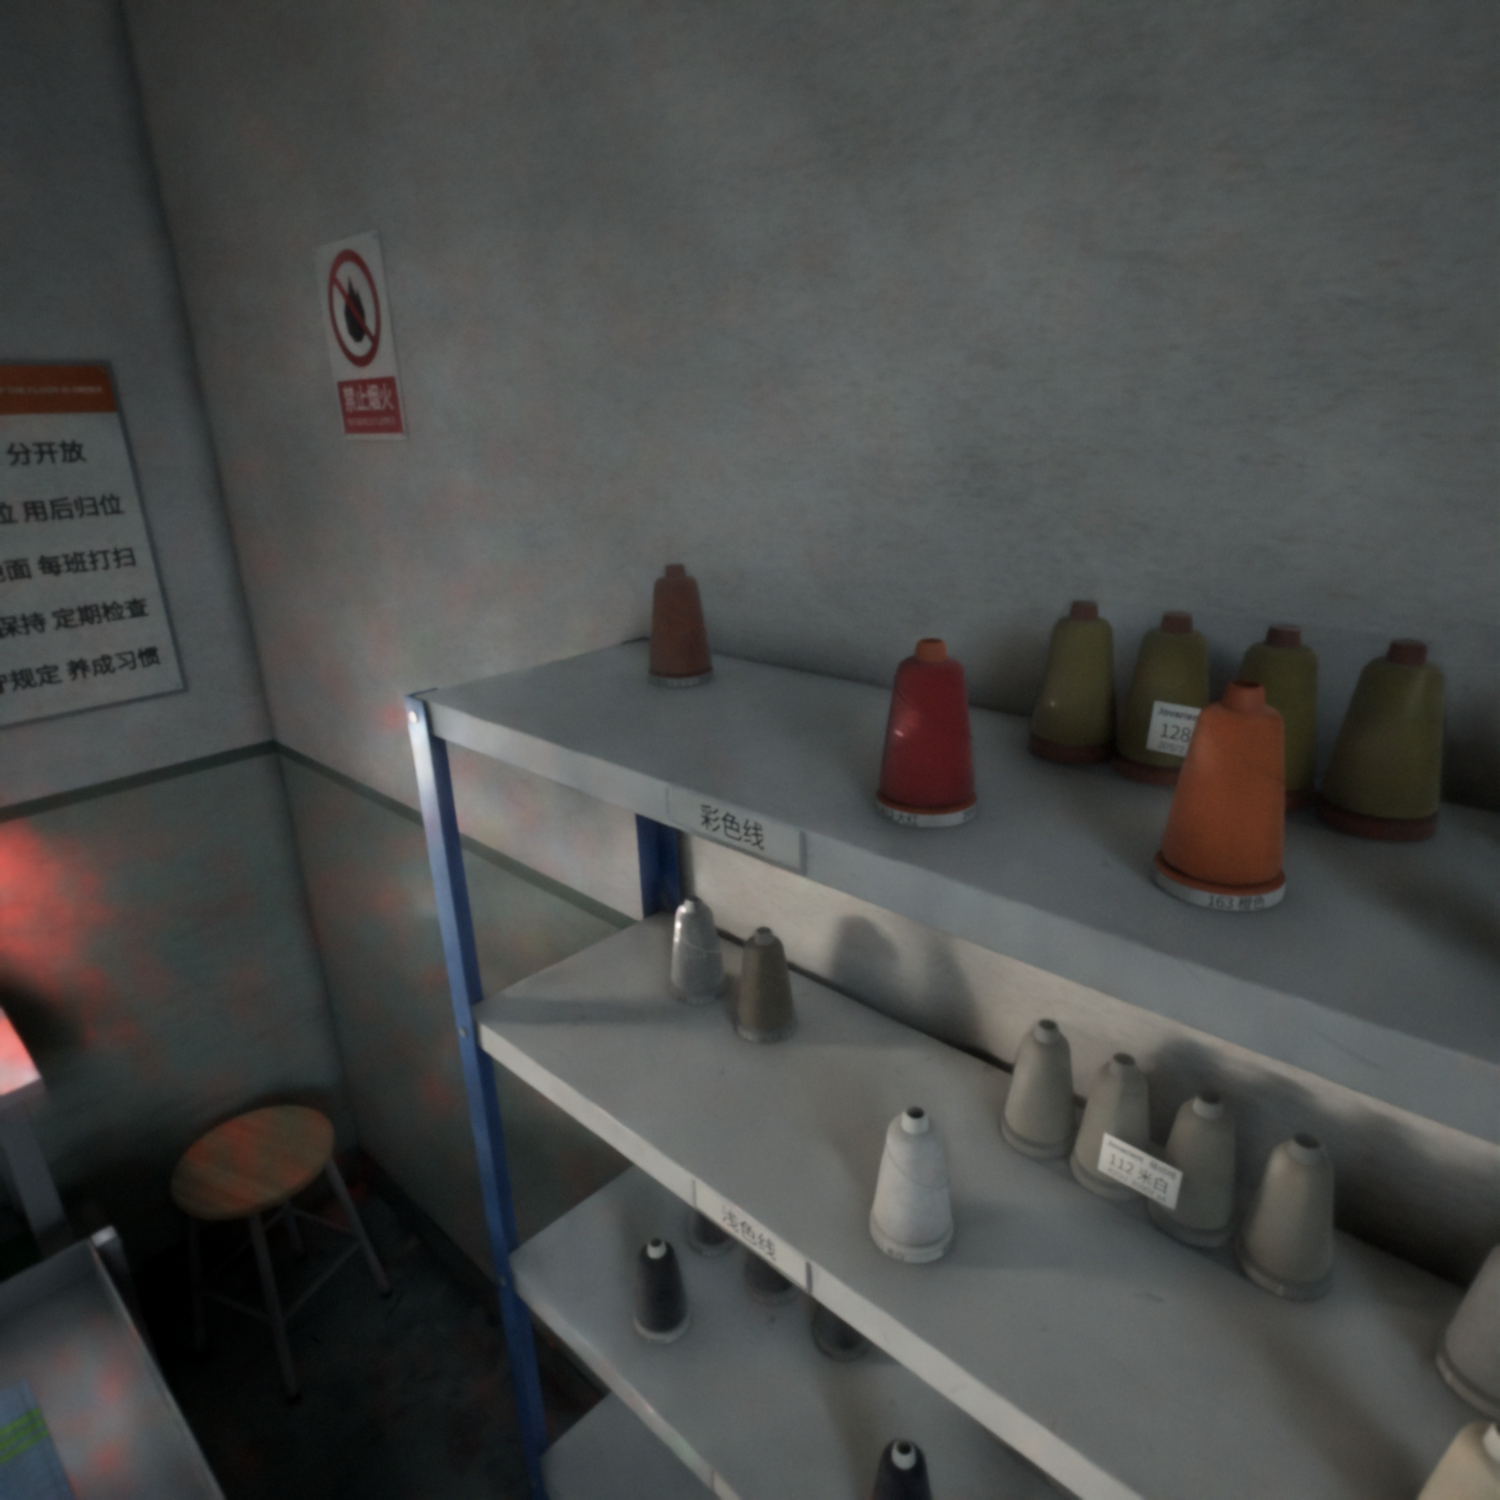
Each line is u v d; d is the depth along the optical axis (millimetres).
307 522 1681
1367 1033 400
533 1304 1117
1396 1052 394
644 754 735
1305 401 615
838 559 905
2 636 1707
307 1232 2337
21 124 1587
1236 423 645
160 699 1917
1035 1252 717
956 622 835
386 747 1705
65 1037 1922
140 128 1702
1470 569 580
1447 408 567
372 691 1683
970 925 528
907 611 867
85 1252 1238
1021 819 600
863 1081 903
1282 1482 561
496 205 1107
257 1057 2221
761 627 997
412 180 1205
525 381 1157
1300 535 637
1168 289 652
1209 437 659
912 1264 710
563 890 1416
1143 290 663
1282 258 603
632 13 900
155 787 1945
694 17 854
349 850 1960
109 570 1803
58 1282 1222
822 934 1058
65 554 1748
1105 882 520
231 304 1656
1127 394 688
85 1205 2017
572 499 1156
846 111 778
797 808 628
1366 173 564
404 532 1456
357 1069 2305
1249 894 483
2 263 1606
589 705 862
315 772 1974
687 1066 931
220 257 1637
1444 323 558
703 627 911
